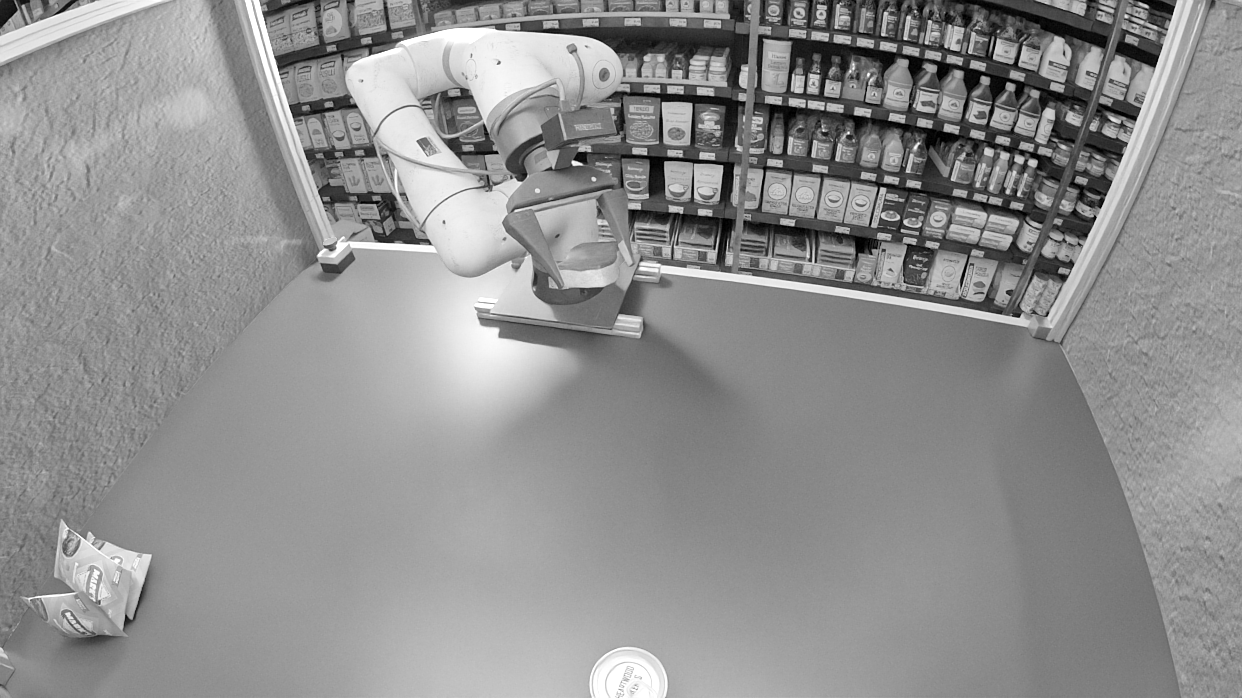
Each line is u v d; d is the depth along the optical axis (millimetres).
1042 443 726
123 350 722
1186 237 524
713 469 746
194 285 882
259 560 626
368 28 1820
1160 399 573
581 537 673
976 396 816
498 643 563
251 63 889
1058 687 440
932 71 1499
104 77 563
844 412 811
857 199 1926
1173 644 423
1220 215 447
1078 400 787
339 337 1002
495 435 806
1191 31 436
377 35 1836
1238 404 406
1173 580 463
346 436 806
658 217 2335
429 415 839
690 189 2119
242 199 973
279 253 1123
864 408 815
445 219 768
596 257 593
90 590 475
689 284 1081
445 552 655
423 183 773
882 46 1471
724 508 697
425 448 788
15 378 498
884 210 1922
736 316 1000
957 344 918
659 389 867
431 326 1013
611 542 666
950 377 854
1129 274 677
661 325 987
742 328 973
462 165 813
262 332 1031
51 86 470
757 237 2197
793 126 1858
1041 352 890
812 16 1536
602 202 621
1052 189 1614
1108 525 592
